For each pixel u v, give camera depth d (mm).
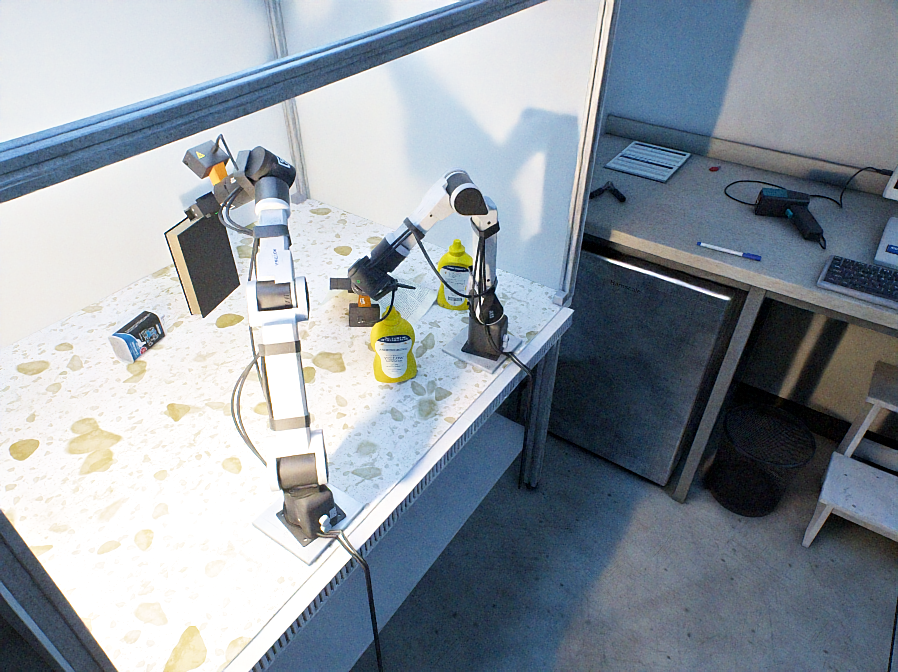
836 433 2304
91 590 1025
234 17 1655
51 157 481
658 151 2046
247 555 1072
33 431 1285
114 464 1221
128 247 1642
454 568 1912
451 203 1191
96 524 1119
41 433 1281
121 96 1491
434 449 1257
